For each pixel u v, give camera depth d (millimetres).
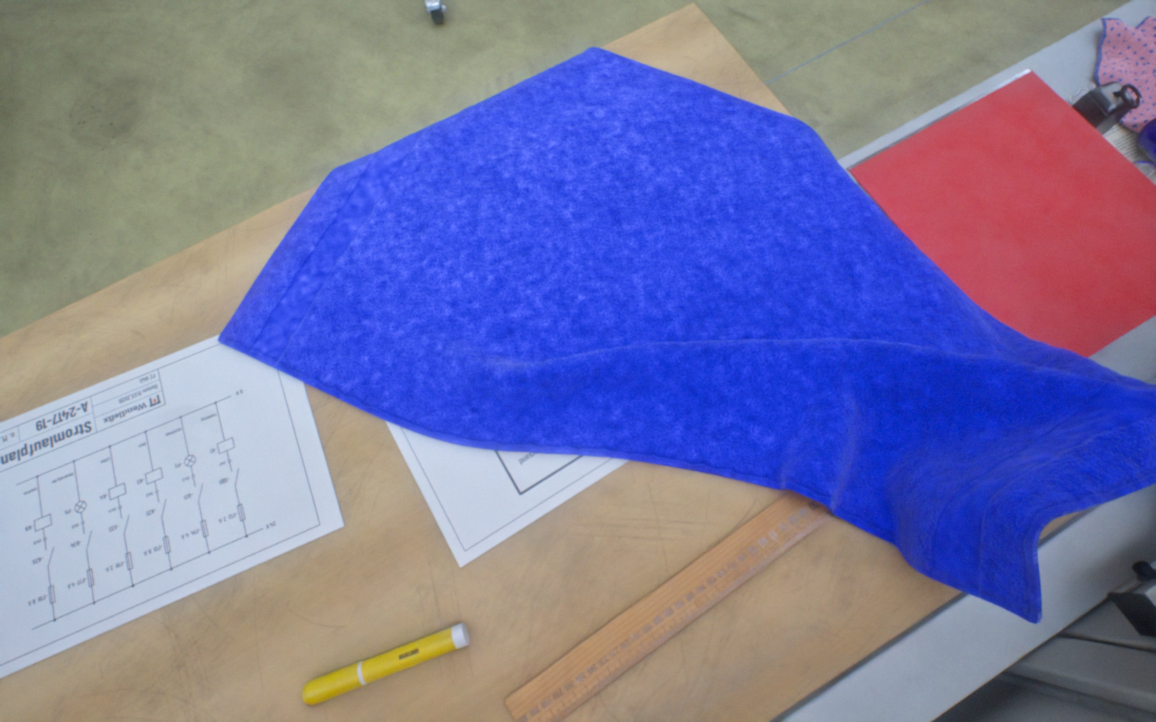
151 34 2031
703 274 545
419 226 574
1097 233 681
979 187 707
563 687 442
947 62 1842
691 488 488
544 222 570
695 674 444
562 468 497
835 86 1832
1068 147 719
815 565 465
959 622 474
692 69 626
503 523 485
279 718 447
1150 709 357
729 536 471
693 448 494
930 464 448
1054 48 859
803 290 535
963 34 1874
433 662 455
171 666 462
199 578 482
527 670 450
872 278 535
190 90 1943
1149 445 357
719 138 591
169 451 518
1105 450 359
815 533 472
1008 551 357
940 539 398
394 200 586
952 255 680
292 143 1855
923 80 1824
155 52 2003
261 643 464
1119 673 386
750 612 456
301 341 541
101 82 1971
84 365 548
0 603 482
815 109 1808
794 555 468
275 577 480
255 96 1923
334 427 518
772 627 452
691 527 478
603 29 1947
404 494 497
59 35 2048
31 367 550
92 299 570
